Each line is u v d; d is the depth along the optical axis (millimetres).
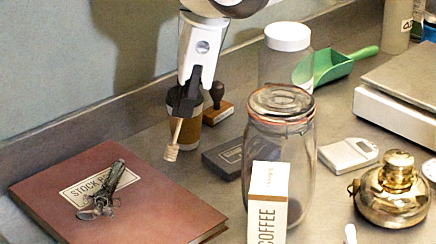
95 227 1040
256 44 1420
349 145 1227
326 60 1491
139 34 1243
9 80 1098
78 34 1153
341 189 1147
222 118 1322
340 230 1062
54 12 1104
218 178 1177
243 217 1091
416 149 1242
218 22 1005
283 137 960
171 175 1185
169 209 1075
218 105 1315
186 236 1022
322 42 1571
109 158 1190
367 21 1661
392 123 1266
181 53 1028
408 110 1235
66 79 1174
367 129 1299
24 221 1086
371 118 1299
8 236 1056
